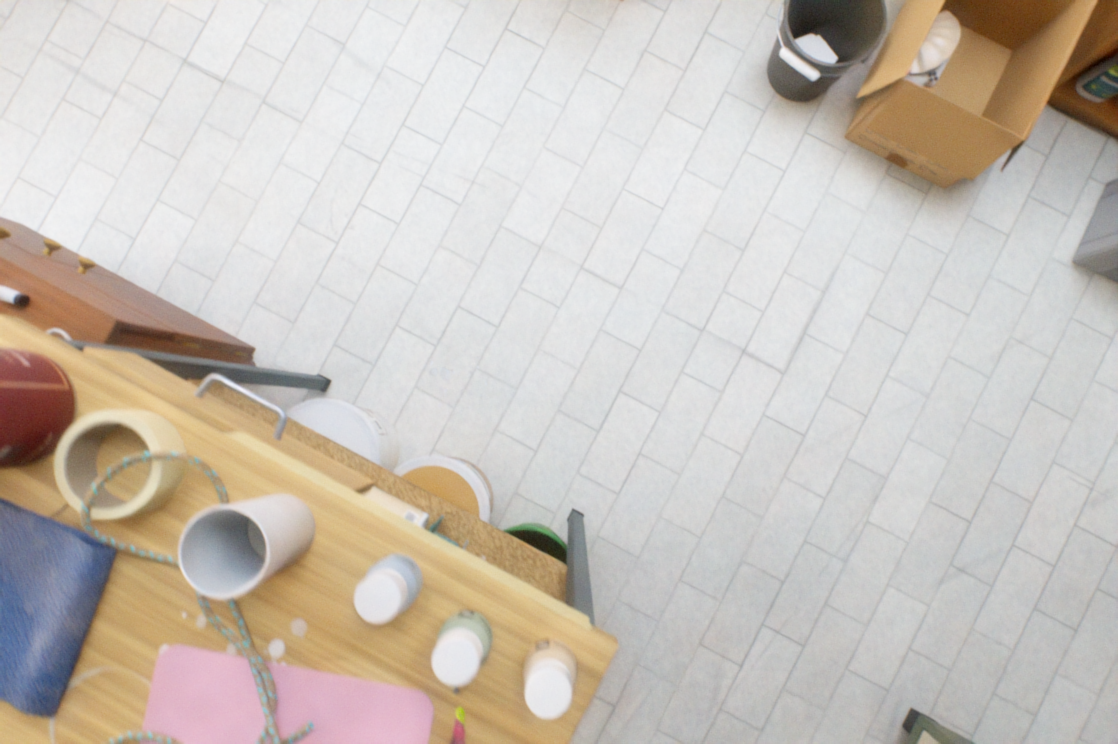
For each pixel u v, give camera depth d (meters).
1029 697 1.312
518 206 1.362
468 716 0.580
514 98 1.373
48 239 1.071
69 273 1.022
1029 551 1.326
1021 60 1.301
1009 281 1.353
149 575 0.586
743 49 1.377
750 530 1.329
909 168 1.354
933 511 1.330
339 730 0.577
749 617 1.321
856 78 1.374
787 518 1.330
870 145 1.346
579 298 1.353
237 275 1.357
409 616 0.584
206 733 0.577
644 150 1.367
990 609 1.321
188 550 0.497
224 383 0.674
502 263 1.357
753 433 1.339
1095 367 1.344
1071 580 1.323
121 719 0.580
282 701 0.578
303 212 1.363
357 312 1.352
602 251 1.357
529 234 1.359
